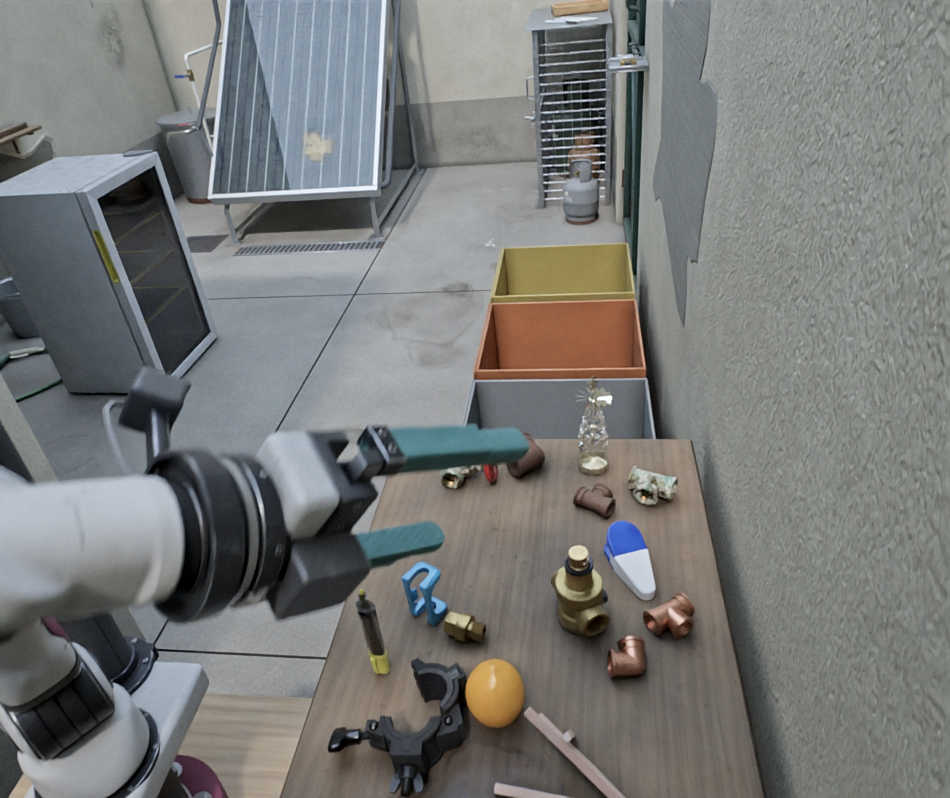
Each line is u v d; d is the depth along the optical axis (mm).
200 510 275
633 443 1107
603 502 969
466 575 917
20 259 2664
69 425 2824
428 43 4824
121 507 256
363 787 704
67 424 2832
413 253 3952
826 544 555
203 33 4964
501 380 1695
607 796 642
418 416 2650
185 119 4761
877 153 452
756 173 767
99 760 684
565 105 4704
